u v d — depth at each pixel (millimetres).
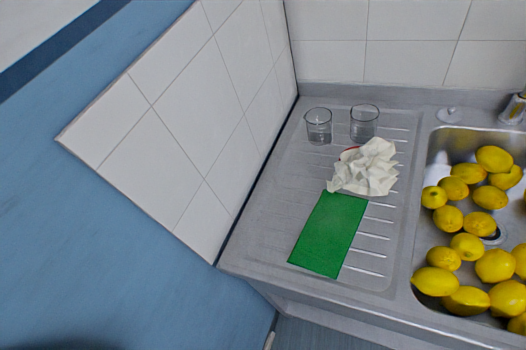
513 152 804
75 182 352
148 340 540
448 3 639
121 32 367
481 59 716
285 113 925
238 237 720
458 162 895
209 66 526
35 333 344
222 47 551
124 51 376
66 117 327
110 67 363
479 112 812
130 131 398
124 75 372
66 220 351
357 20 730
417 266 755
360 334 1145
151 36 409
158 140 449
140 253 476
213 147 591
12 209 297
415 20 688
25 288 324
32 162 305
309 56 861
